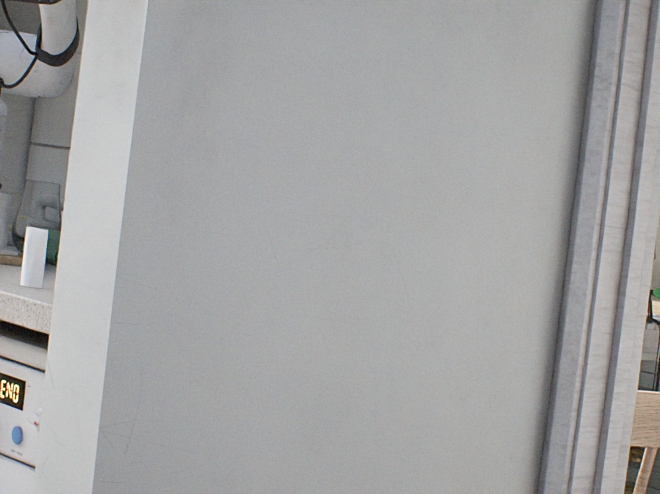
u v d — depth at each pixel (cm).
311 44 179.6
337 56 182.6
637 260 216.8
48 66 233.0
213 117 170.8
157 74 165.1
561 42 210.5
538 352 213.4
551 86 209.9
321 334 185.0
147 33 163.7
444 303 199.3
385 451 194.5
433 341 198.6
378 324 191.5
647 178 216.6
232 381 176.3
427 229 195.8
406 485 197.7
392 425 194.9
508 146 205.0
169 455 171.1
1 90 237.8
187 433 172.5
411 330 195.6
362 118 186.3
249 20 173.0
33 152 301.3
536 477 215.8
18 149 301.1
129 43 164.9
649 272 221.2
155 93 165.1
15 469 195.3
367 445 192.2
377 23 186.5
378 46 187.0
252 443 179.2
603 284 213.9
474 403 205.2
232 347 175.8
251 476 179.6
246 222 175.5
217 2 169.7
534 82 207.4
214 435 175.2
